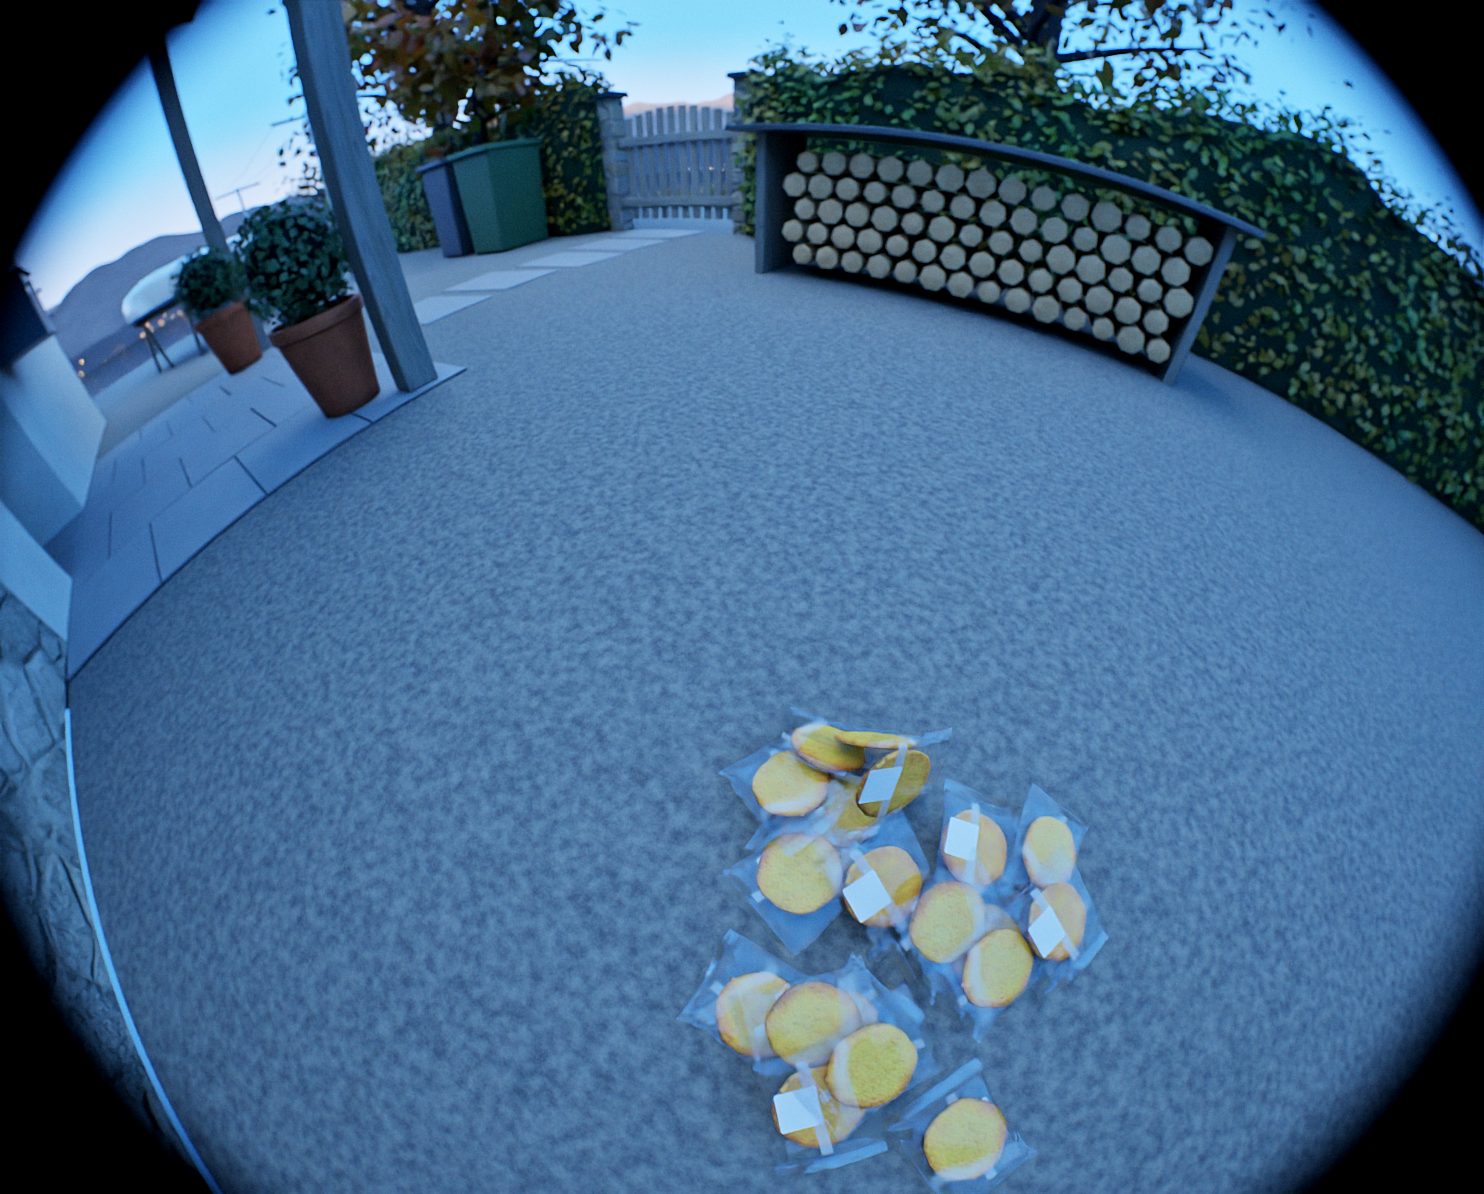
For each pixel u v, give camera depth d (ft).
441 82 7.857
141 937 0.962
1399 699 1.900
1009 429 3.856
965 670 2.223
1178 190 5.031
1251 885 1.379
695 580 2.584
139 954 0.907
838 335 5.217
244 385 5.662
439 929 1.382
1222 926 1.294
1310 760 1.732
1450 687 1.890
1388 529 3.507
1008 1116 0.984
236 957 1.090
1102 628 2.395
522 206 10.770
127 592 2.375
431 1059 1.054
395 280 3.577
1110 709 2.054
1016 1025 1.203
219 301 5.349
